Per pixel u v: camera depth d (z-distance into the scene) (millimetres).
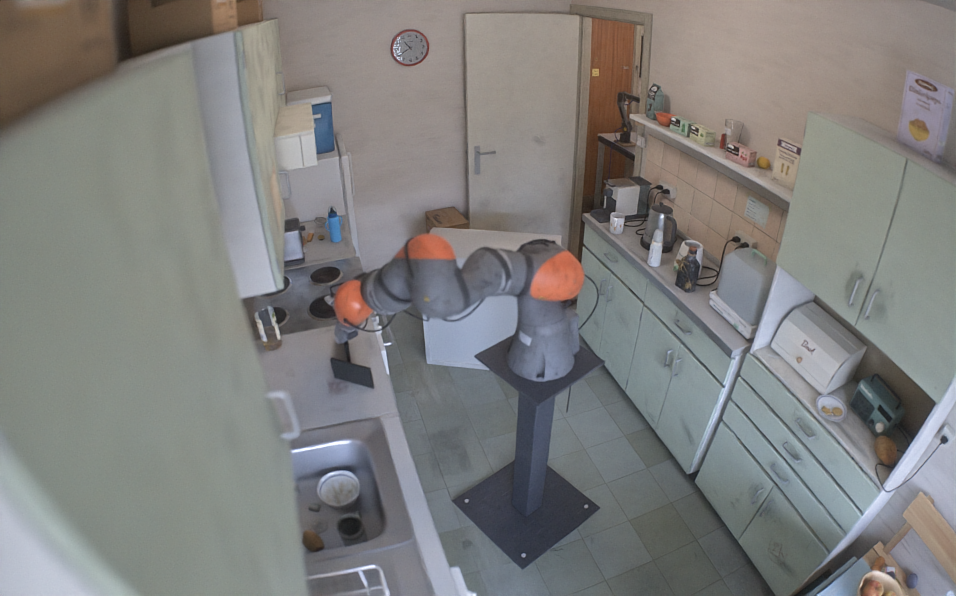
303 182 2782
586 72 3430
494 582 2016
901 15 1059
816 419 1650
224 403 495
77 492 169
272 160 1476
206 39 916
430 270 1312
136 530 218
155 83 368
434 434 2758
